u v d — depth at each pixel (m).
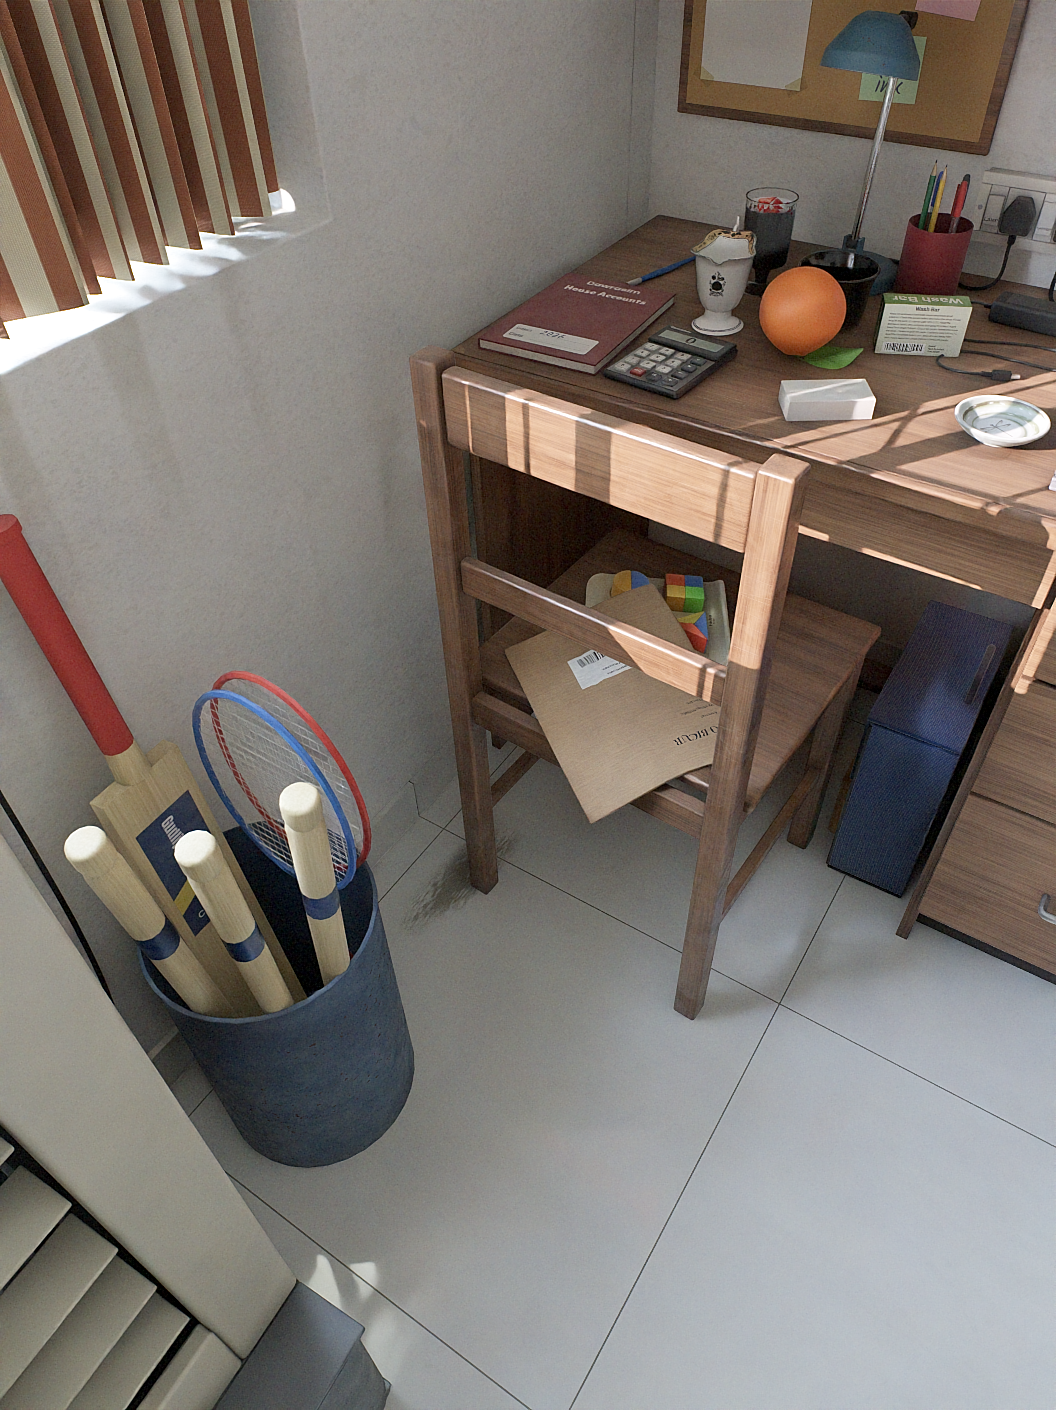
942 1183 1.225
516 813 1.666
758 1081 1.325
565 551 1.693
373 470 1.234
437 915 1.526
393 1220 1.213
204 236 0.991
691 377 1.146
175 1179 0.643
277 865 1.218
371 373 1.162
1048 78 1.191
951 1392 1.070
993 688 1.433
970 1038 1.359
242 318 0.969
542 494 1.546
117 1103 0.559
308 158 0.987
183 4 0.802
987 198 1.278
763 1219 1.202
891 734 1.330
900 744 1.332
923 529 1.030
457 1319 1.134
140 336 0.880
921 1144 1.260
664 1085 1.325
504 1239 1.194
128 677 1.019
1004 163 1.270
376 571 1.320
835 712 1.377
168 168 0.862
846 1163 1.246
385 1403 1.019
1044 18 1.158
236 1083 1.094
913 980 1.425
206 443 0.990
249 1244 0.773
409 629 1.443
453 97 1.103
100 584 0.945
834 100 1.322
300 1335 0.860
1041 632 1.027
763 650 0.895
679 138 1.481
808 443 1.056
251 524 1.087
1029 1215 1.195
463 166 1.162
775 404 1.118
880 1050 1.351
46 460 0.847
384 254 1.105
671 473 0.843
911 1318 1.121
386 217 1.086
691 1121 1.290
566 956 1.469
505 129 1.201
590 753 1.165
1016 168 1.266
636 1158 1.258
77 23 0.761
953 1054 1.344
